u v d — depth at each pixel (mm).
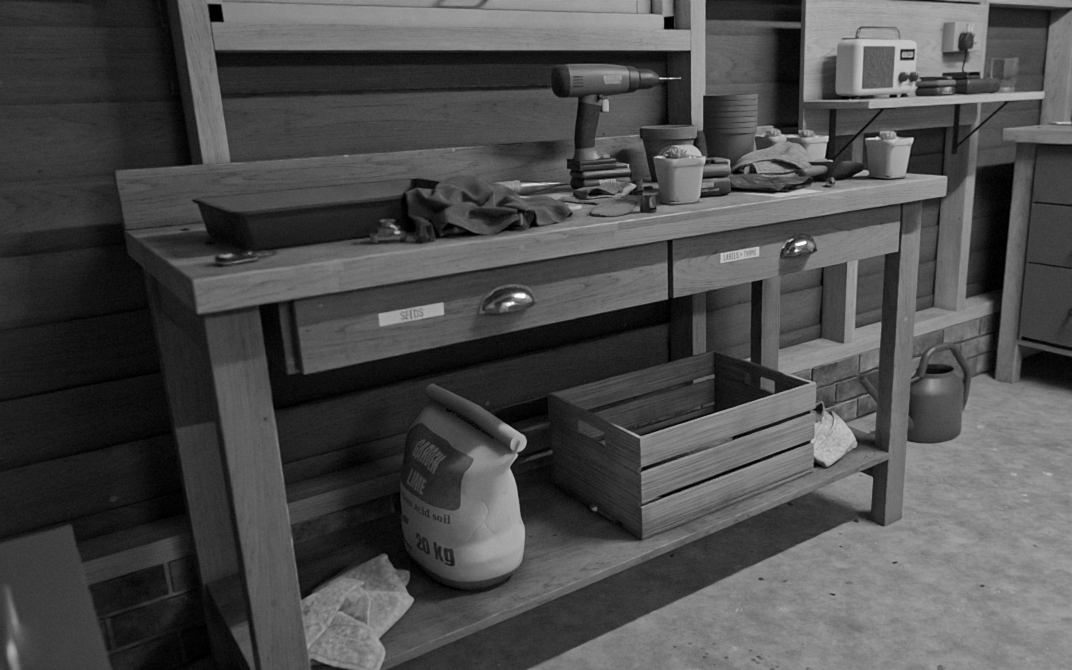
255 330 1179
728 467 1852
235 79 1657
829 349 2713
